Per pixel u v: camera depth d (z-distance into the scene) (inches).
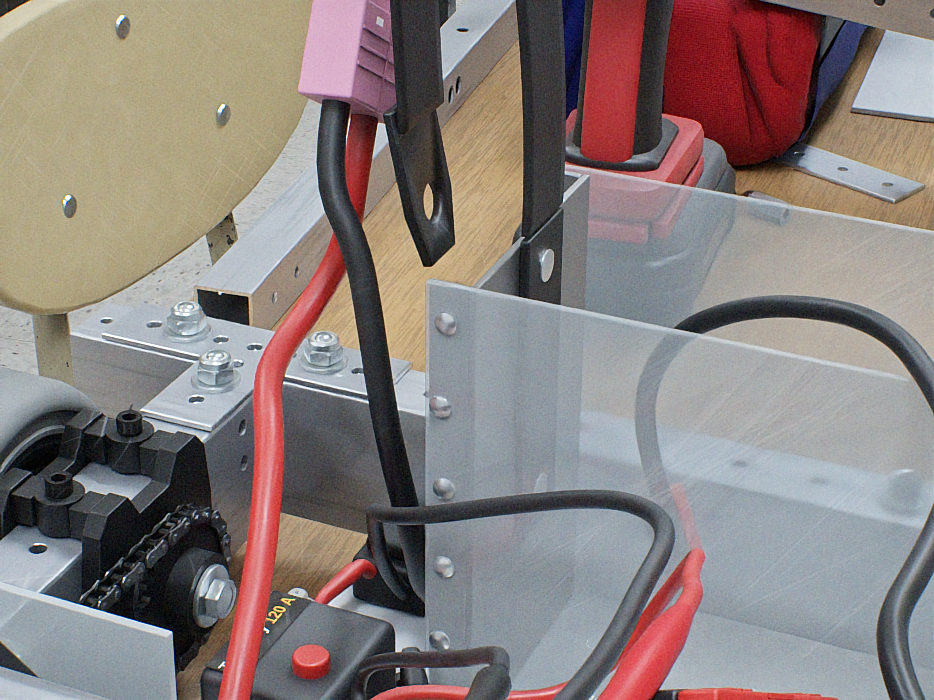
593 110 34.19
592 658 15.63
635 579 17.86
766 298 22.11
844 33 42.21
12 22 41.59
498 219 38.94
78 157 43.66
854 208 39.50
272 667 23.24
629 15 33.67
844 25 42.08
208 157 47.67
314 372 27.41
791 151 41.58
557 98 22.34
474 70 44.22
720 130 40.30
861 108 43.50
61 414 25.80
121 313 29.06
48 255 42.96
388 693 20.79
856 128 42.87
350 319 35.47
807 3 38.61
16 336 96.57
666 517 19.56
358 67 22.42
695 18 39.48
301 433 27.68
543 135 22.14
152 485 24.98
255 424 22.22
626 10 33.65
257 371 22.81
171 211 46.81
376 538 24.86
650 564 18.25
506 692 15.00
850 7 38.46
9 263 41.63
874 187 40.12
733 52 39.54
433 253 23.19
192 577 24.63
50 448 25.74
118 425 25.29
